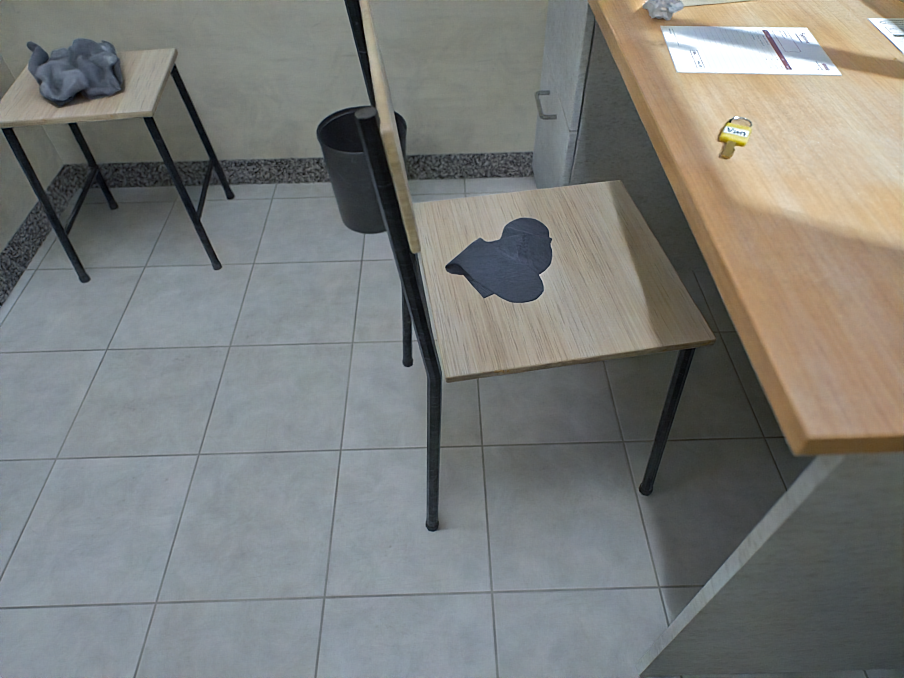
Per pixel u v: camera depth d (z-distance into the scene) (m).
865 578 0.652
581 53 1.176
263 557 1.122
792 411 0.446
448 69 1.654
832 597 0.699
